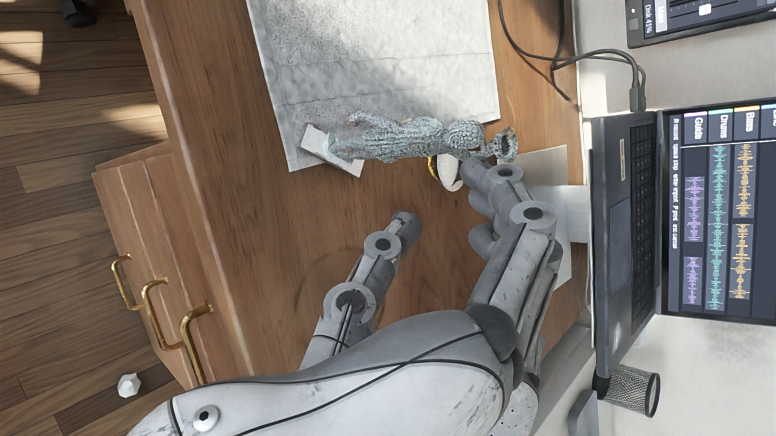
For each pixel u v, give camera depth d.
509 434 0.365
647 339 0.782
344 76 0.357
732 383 0.693
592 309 0.486
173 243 0.442
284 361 0.335
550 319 0.679
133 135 0.890
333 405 0.097
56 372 0.814
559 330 0.707
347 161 0.348
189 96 0.274
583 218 0.671
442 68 0.448
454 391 0.102
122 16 0.862
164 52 0.262
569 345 0.801
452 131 0.236
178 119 0.271
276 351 0.330
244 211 0.306
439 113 0.448
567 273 0.703
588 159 0.454
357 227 0.382
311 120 0.336
